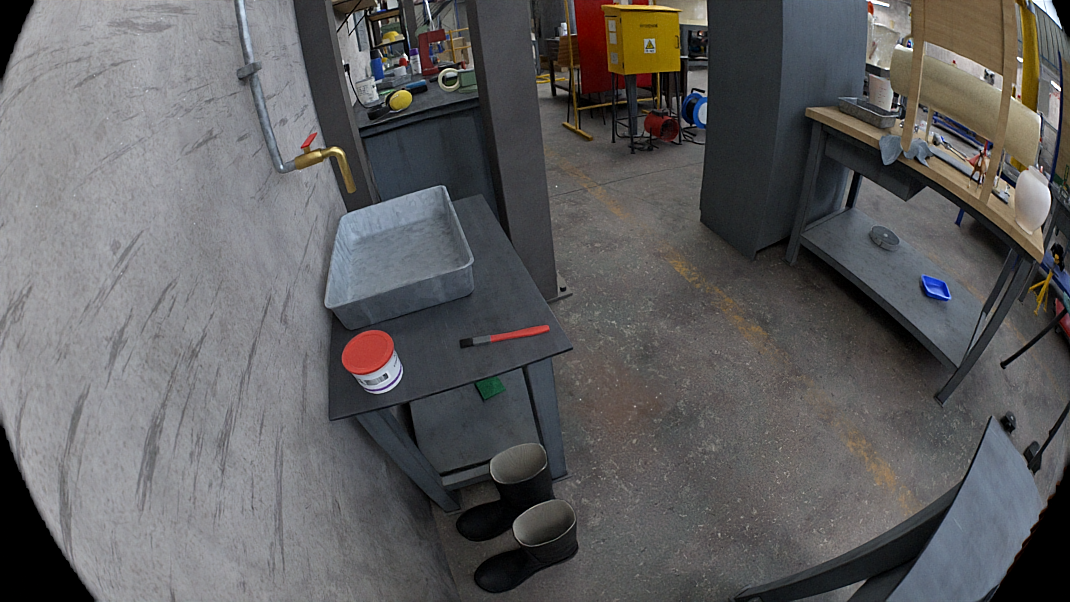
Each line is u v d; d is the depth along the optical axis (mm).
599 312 1568
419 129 1475
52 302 78
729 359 1277
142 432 143
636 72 2616
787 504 779
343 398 572
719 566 686
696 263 1753
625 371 1310
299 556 268
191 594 90
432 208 1055
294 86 802
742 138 1538
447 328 701
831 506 716
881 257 1325
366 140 1411
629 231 2029
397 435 659
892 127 1118
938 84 717
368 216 996
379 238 997
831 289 1466
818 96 1326
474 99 1418
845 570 271
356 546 410
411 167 1546
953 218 1769
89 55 101
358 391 585
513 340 664
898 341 1123
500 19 996
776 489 832
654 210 2182
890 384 980
